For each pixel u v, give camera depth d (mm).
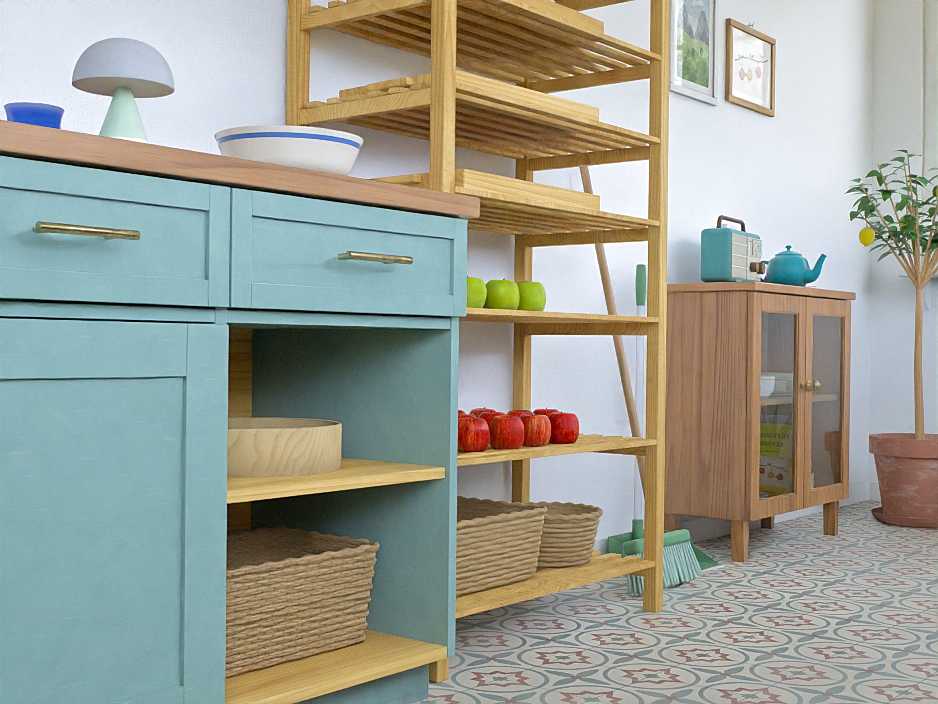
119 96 1648
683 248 3717
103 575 1499
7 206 1393
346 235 1822
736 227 3908
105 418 1499
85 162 1453
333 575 1967
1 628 1393
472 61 2790
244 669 1842
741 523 3431
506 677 2213
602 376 3371
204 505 1610
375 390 2143
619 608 2812
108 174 1488
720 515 3459
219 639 1632
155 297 1545
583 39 2607
